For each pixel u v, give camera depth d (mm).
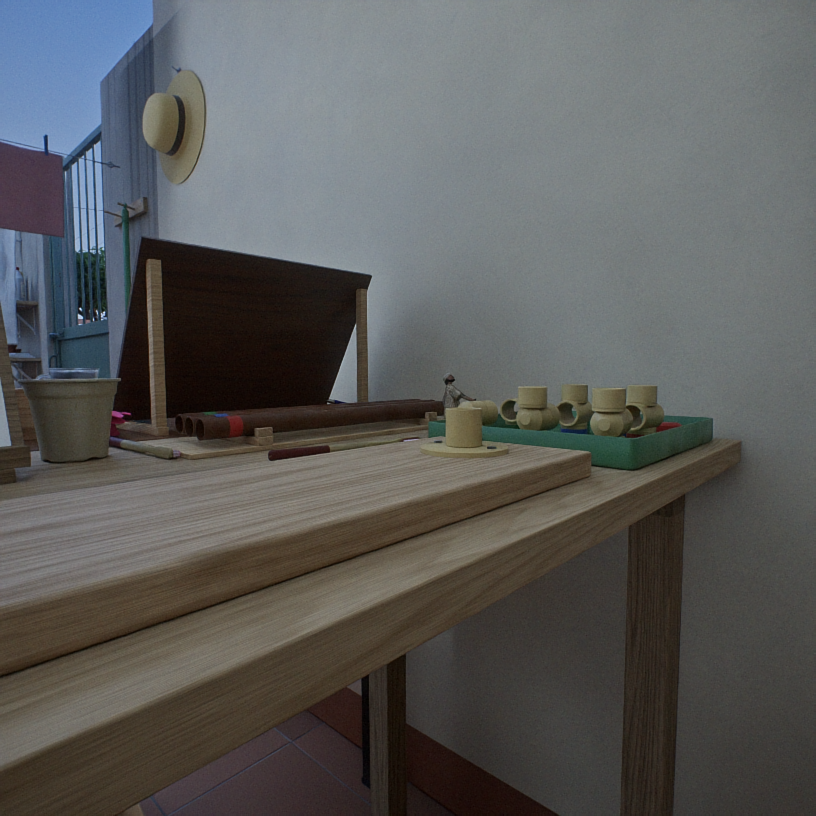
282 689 180
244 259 861
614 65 777
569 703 883
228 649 177
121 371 828
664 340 752
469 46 948
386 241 1114
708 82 696
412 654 1127
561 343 859
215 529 238
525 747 946
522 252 898
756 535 687
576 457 436
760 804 698
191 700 157
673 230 736
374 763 992
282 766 1200
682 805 767
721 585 718
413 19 1032
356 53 1146
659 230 748
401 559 261
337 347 1107
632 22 756
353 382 1209
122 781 143
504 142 910
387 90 1089
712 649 730
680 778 767
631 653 651
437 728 1090
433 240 1028
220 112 1546
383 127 1103
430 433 642
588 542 354
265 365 1009
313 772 1182
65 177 2746
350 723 1282
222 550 212
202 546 214
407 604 225
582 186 821
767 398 671
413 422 857
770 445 672
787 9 633
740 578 702
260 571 223
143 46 1889
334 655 197
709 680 734
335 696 1317
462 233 981
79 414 540
